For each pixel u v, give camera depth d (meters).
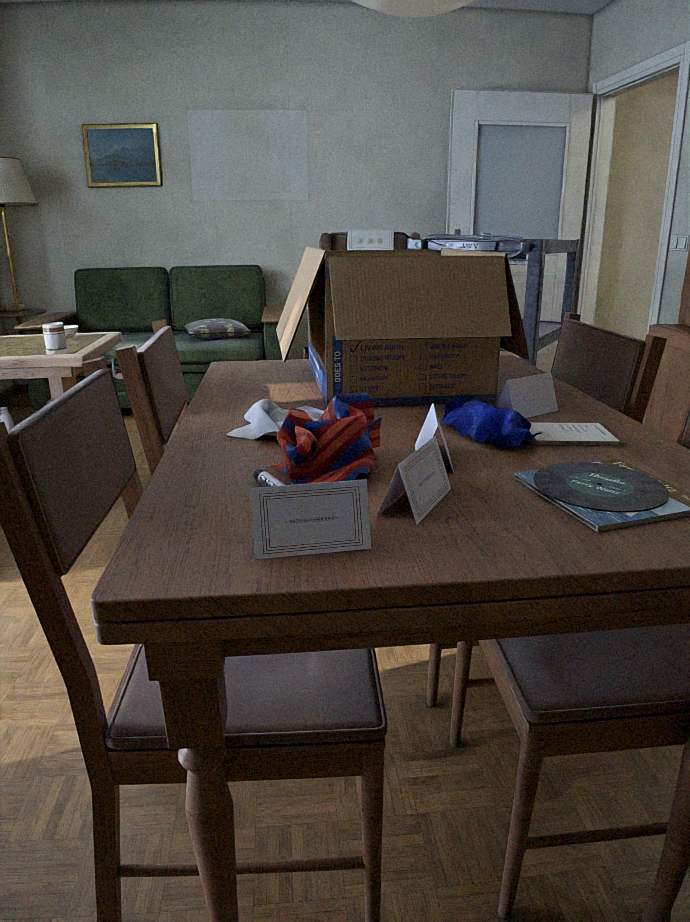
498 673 1.044
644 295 4.838
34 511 0.723
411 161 4.345
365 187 4.375
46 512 0.738
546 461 0.958
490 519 0.765
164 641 0.618
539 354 4.695
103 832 0.881
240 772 0.860
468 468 0.931
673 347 2.646
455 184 4.248
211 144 4.181
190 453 0.999
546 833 1.177
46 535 0.736
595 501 0.790
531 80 4.235
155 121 4.097
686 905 1.028
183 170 4.219
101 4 3.827
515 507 0.798
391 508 0.797
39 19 3.816
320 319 1.285
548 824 1.196
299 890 1.075
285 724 0.846
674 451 0.999
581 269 4.523
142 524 0.755
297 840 1.171
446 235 2.519
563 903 1.043
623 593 0.655
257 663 0.968
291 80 4.096
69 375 2.439
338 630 0.633
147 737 0.822
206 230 4.367
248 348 3.804
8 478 0.690
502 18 4.083
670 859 0.919
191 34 3.941
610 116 4.179
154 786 1.288
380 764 0.866
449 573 0.644
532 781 0.909
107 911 0.941
